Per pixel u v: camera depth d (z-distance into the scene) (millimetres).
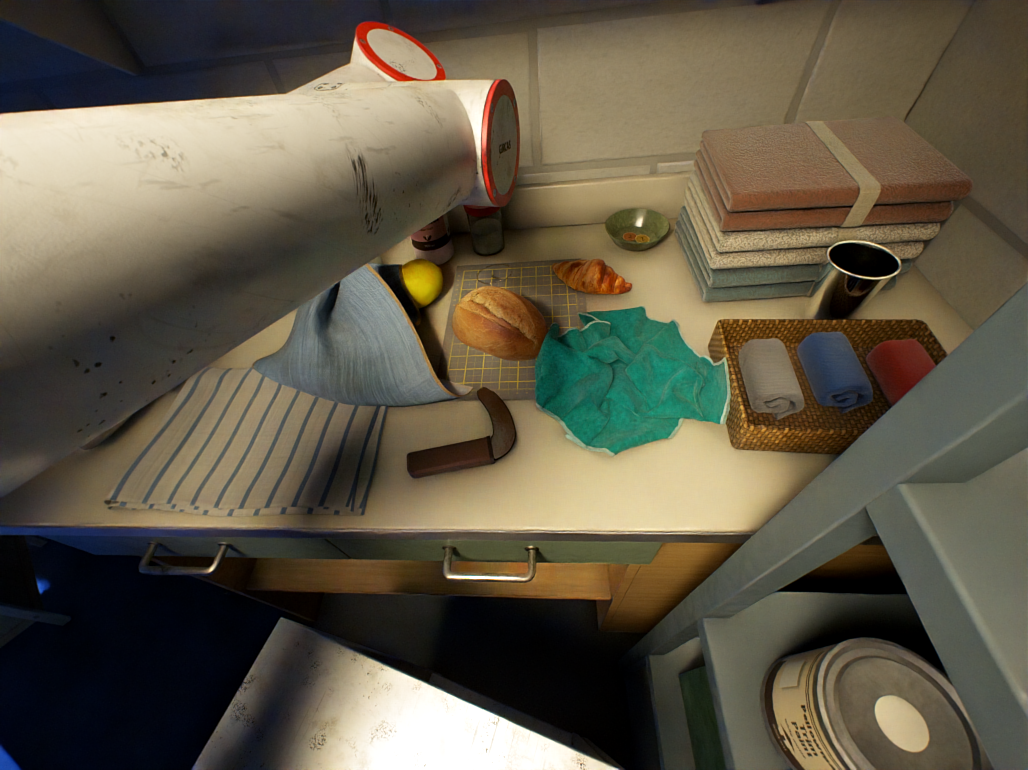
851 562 597
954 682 170
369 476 517
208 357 131
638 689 1005
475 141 272
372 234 188
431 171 224
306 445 552
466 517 476
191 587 1363
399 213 204
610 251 745
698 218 645
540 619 1205
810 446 467
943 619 174
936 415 174
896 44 588
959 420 164
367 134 182
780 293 618
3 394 82
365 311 593
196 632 1279
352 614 1264
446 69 635
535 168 746
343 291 596
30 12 510
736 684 424
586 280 656
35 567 1461
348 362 599
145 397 116
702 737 613
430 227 710
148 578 1396
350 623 1250
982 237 551
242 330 138
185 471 546
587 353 559
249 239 127
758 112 661
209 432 582
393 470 523
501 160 302
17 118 98
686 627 520
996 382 150
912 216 521
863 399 476
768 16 572
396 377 565
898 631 437
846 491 229
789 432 450
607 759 496
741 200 524
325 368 582
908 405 187
